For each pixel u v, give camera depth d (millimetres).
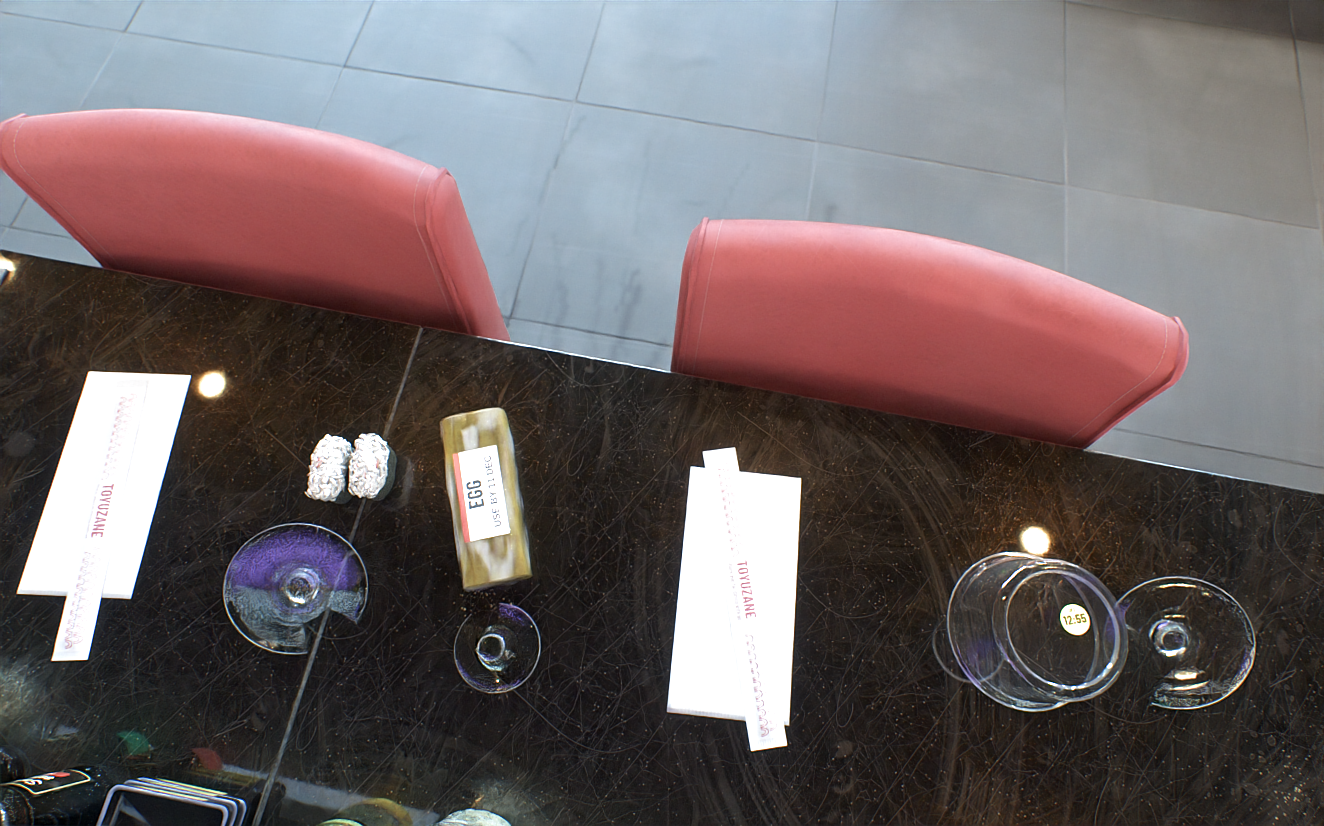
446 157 1597
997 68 1695
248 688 555
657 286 1492
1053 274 565
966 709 553
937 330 602
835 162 1599
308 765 538
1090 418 623
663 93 1660
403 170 588
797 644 569
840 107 1651
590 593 582
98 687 555
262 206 644
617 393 639
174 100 1649
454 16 1738
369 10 1746
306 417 630
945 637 571
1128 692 558
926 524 602
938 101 1660
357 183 590
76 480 609
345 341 655
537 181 1577
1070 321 554
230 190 631
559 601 579
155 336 656
